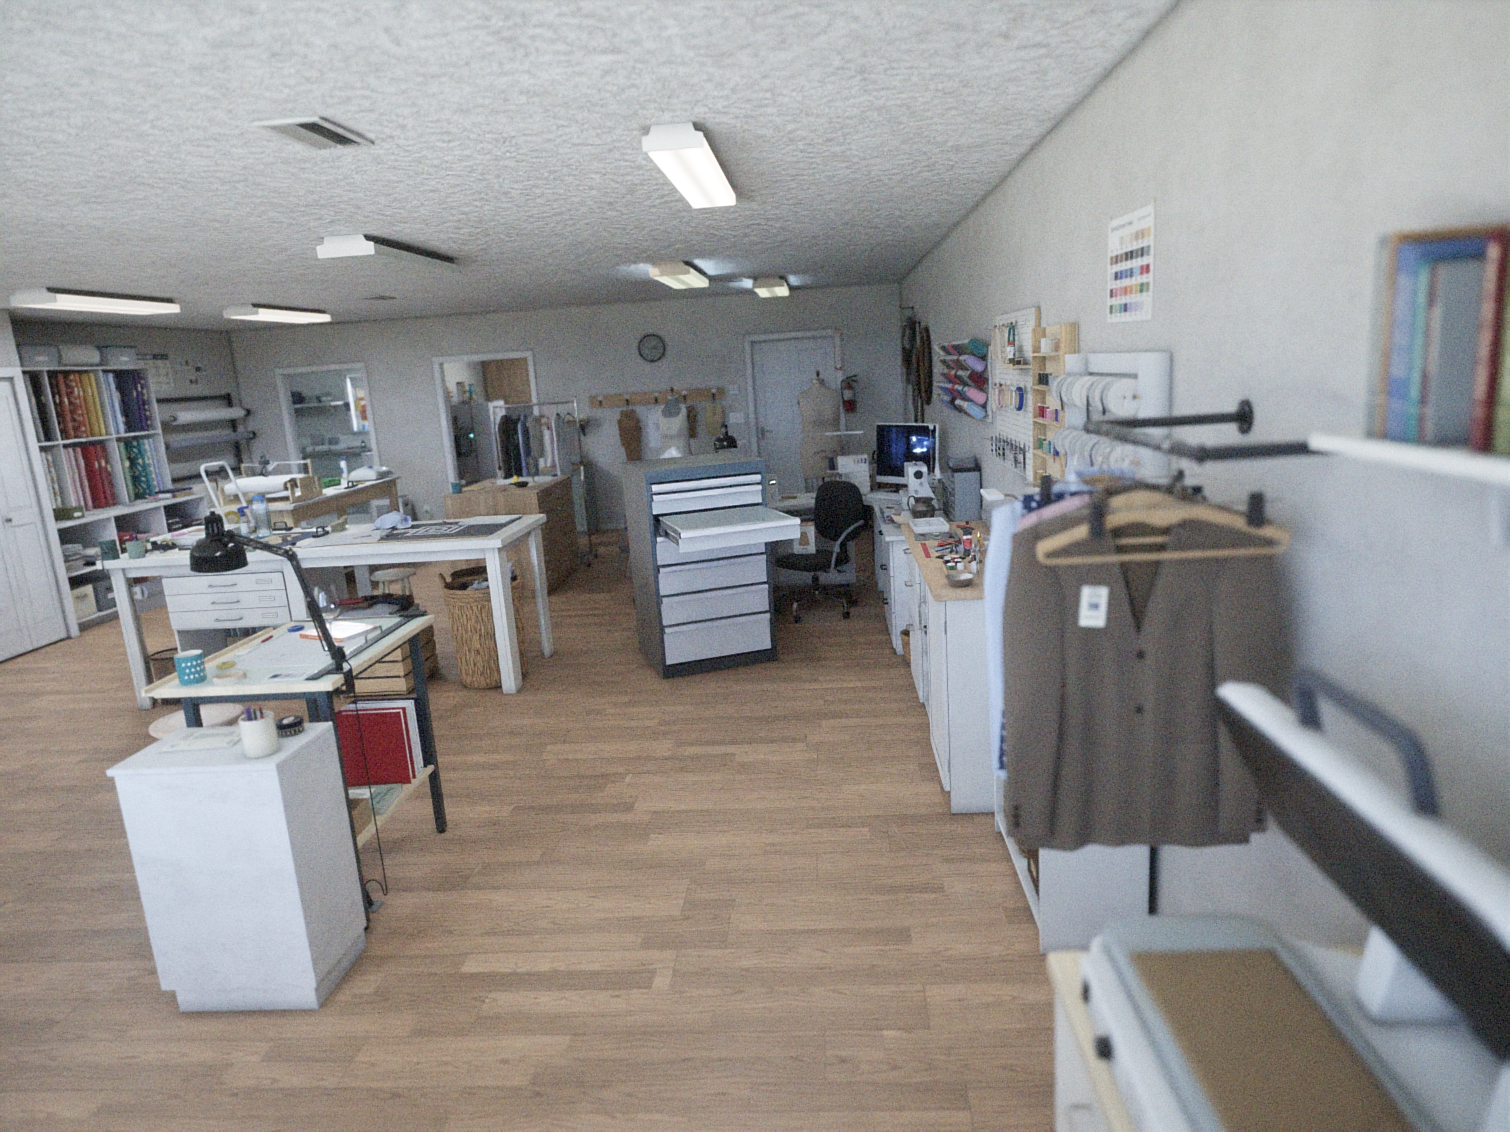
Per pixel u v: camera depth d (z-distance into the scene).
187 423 9.941
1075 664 1.833
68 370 8.500
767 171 3.989
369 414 11.122
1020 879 3.155
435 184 3.797
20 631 7.220
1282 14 1.812
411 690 5.766
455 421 12.237
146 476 9.212
